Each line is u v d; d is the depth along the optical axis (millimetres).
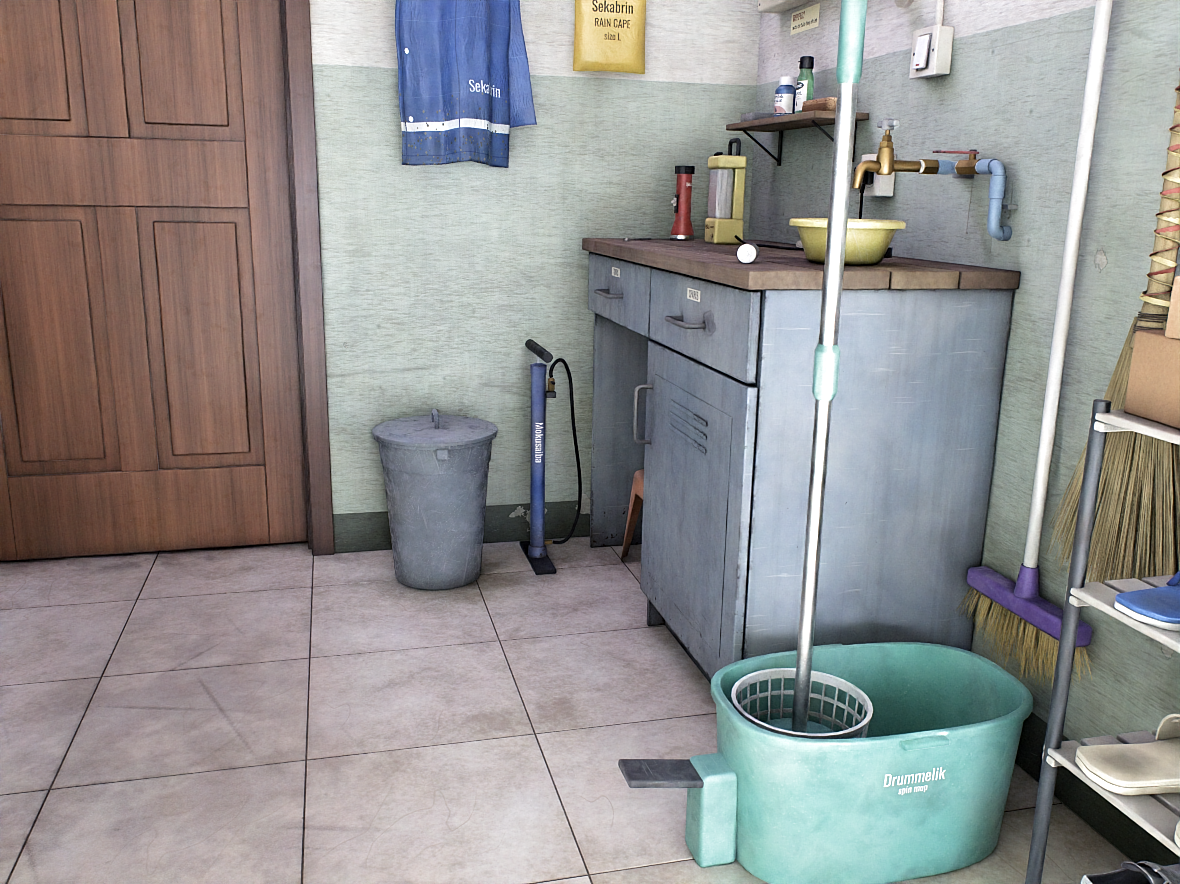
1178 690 1410
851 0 1235
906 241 2027
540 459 2614
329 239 2516
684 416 1930
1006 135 1716
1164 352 1094
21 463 2551
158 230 2495
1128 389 1149
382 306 2587
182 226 2506
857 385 1677
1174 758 1210
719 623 1796
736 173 2372
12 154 2374
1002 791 1478
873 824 1404
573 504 2849
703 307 1811
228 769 1697
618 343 2668
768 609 1737
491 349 2685
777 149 2586
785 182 2549
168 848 1492
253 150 2500
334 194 2494
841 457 1702
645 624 2302
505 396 2725
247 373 2635
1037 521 1620
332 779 1674
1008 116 1709
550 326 2710
